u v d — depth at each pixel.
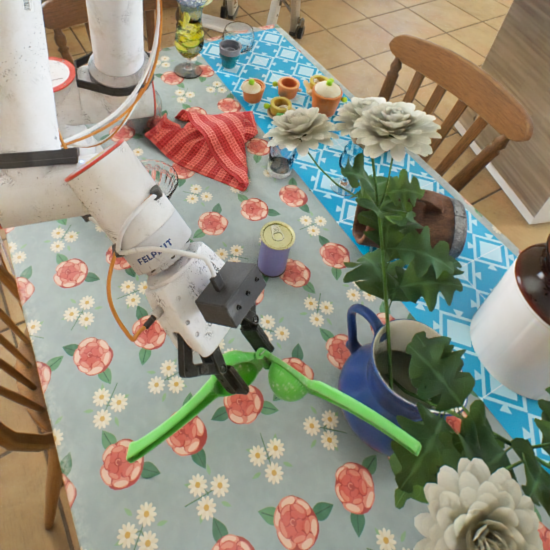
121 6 0.795
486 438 0.446
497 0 3.563
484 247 1.003
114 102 0.959
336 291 0.908
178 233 0.570
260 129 1.219
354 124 0.541
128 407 0.742
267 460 0.704
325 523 0.656
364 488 0.687
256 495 0.673
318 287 0.911
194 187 1.067
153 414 0.737
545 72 1.911
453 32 3.179
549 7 1.870
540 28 1.919
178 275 0.562
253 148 1.168
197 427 0.728
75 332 0.819
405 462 0.543
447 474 0.334
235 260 0.941
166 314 0.566
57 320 0.832
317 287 0.911
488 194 2.161
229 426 0.732
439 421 0.558
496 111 1.244
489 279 0.948
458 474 0.338
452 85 1.343
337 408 0.761
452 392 0.531
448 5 3.452
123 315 0.846
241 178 1.075
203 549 0.628
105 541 0.627
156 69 1.372
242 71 1.392
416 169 1.154
